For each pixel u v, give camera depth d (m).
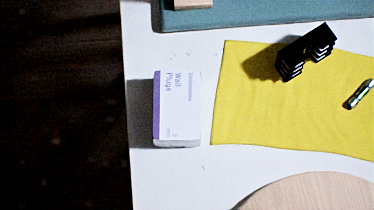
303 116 1.402
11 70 2.213
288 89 1.412
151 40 1.434
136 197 1.376
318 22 1.439
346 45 1.429
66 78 2.207
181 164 1.387
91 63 2.215
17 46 2.227
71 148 2.166
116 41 2.228
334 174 1.359
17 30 2.237
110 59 2.217
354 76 1.416
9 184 2.146
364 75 1.416
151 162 1.388
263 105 1.407
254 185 1.378
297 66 1.368
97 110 2.187
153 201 1.374
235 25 1.423
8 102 2.194
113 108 2.188
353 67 1.419
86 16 2.243
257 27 1.437
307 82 1.415
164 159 1.389
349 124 1.398
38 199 2.137
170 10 1.422
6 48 2.226
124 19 1.442
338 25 1.437
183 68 1.423
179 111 1.356
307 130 1.396
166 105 1.358
